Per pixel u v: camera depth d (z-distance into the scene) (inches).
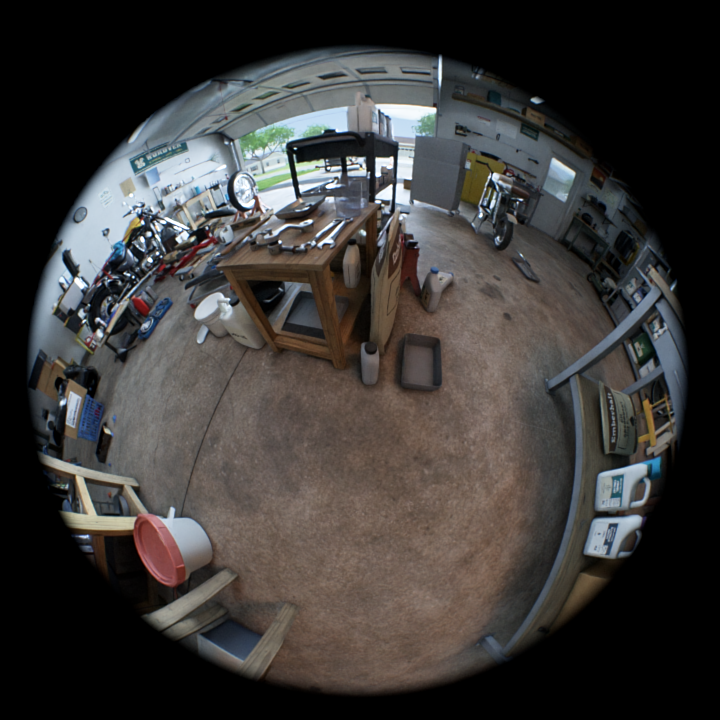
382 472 25.60
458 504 22.30
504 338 35.60
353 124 14.52
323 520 22.39
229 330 32.37
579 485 13.33
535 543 15.56
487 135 44.47
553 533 15.27
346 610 14.09
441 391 30.87
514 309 39.99
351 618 13.09
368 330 37.01
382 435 28.14
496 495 21.99
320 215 21.22
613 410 13.66
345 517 22.61
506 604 9.59
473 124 40.76
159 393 32.24
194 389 32.52
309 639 9.52
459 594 13.87
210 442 27.55
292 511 22.93
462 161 44.50
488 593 12.54
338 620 12.79
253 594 14.33
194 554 13.58
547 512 18.04
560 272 55.35
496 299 41.47
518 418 27.51
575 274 58.47
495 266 49.59
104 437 22.57
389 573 17.78
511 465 23.91
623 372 28.41
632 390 13.65
